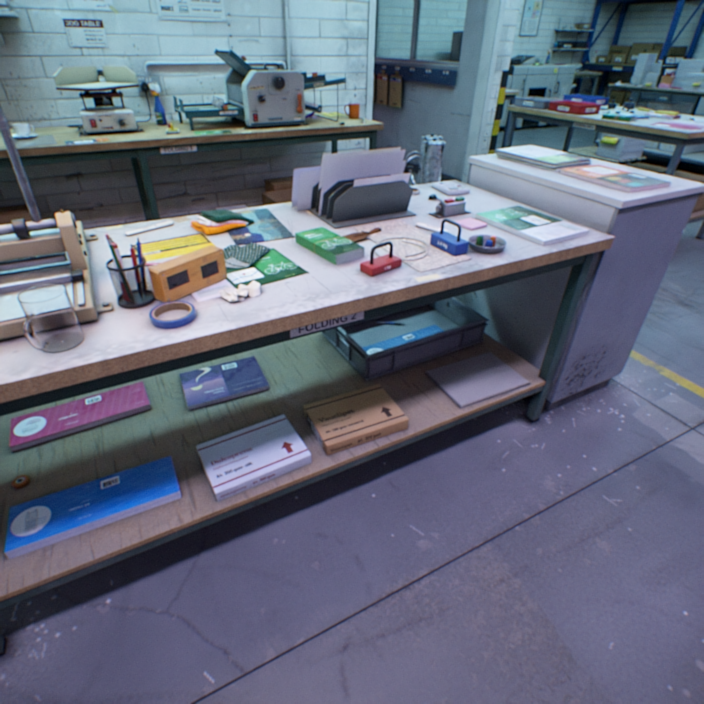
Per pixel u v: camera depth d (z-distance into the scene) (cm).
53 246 106.0
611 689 111.5
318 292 110.2
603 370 198.2
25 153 226.1
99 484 130.0
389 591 130.7
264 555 139.4
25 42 259.7
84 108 263.0
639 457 174.4
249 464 135.7
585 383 196.3
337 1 323.6
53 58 268.7
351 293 109.9
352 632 121.6
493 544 143.4
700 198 353.6
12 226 100.4
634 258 164.0
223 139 265.3
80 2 261.9
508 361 187.9
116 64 283.6
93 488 128.8
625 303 177.5
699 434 185.1
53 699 108.5
